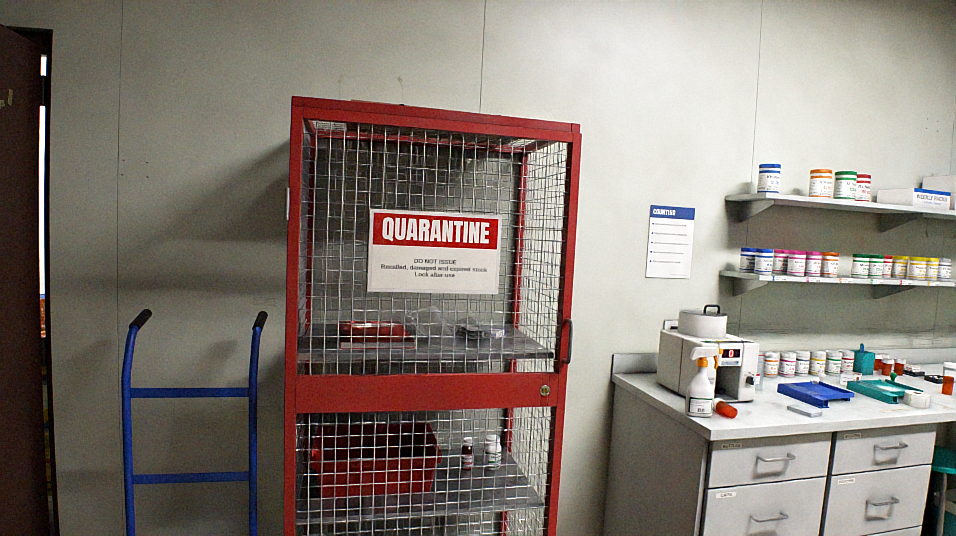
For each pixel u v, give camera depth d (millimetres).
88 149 1669
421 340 1671
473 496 1647
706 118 2172
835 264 2124
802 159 2300
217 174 1767
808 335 2386
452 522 2063
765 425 1598
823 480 1693
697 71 2145
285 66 1788
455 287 1449
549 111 2015
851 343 2451
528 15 1966
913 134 2441
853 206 2138
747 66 2198
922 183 2478
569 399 2133
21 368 1590
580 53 2024
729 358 1787
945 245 2547
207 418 1823
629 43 2067
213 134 1754
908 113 2424
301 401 1382
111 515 1773
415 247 1415
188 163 1743
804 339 2382
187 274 1771
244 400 1847
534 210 2034
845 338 2440
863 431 1717
